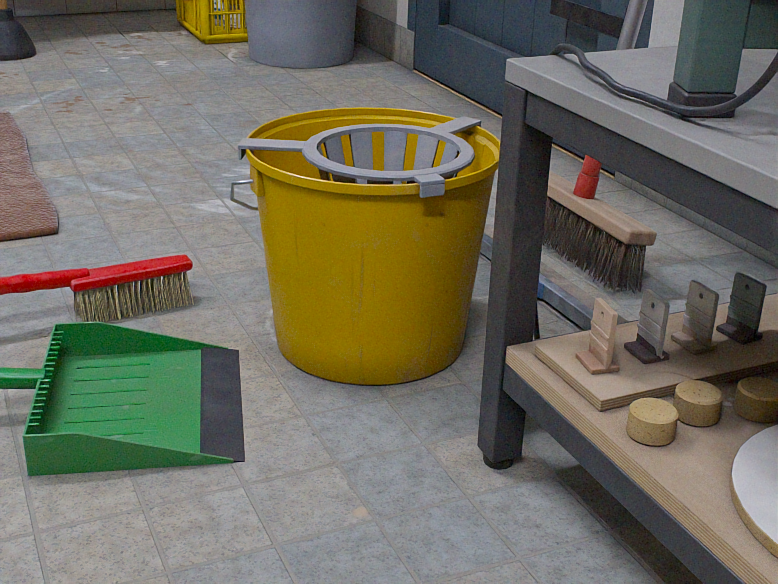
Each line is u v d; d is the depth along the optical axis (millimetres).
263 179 1167
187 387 1207
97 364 1252
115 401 1177
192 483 1048
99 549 954
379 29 2786
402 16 2647
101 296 1353
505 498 1040
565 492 1051
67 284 1328
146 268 1370
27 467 1048
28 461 1043
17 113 2208
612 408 917
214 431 1124
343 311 1179
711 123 755
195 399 1184
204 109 2274
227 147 2037
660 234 1687
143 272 1366
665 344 1002
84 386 1205
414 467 1083
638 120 767
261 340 1325
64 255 1548
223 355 1280
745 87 855
